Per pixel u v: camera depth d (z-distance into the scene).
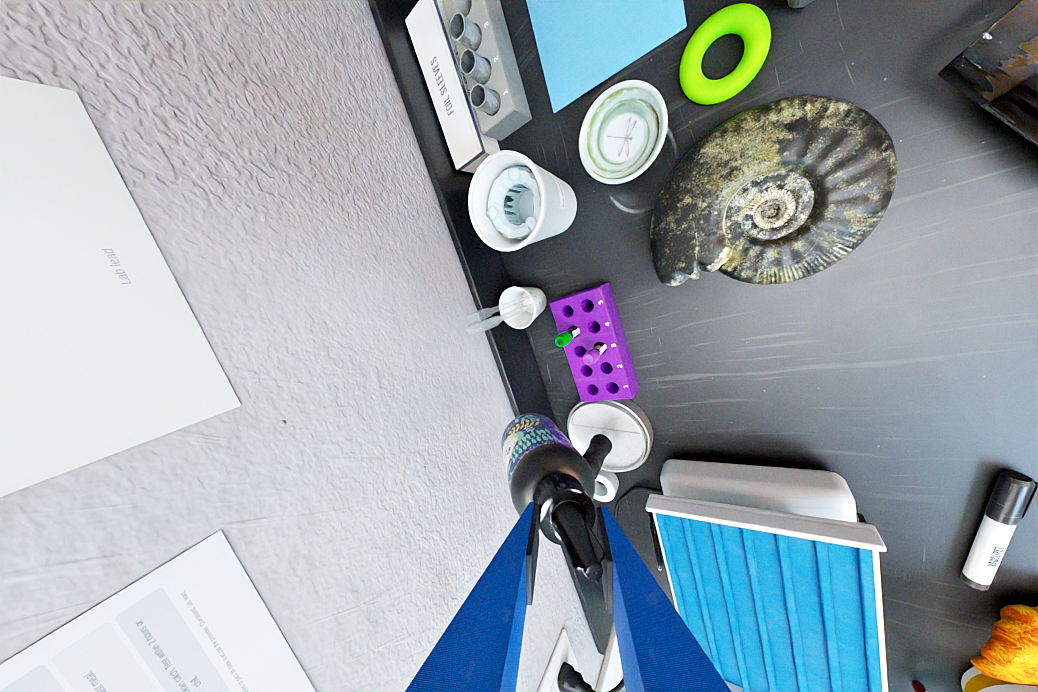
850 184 0.255
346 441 0.284
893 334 0.300
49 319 0.171
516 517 0.451
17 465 0.158
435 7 0.379
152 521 0.189
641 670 0.066
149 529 0.188
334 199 0.310
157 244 0.209
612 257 0.413
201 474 0.209
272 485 0.237
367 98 0.360
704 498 0.393
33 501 0.160
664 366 0.424
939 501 0.322
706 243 0.312
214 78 0.248
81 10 0.198
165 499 0.195
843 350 0.323
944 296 0.276
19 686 0.149
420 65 0.413
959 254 0.264
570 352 0.448
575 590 0.544
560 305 0.431
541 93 0.392
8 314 0.162
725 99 0.300
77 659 0.162
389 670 0.283
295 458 0.252
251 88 0.267
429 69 0.407
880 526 0.356
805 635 0.327
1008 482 0.282
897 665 0.394
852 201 0.258
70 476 0.170
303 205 0.286
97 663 0.167
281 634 0.227
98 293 0.186
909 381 0.305
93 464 0.176
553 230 0.378
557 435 0.177
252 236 0.252
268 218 0.263
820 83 0.273
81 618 0.165
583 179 0.400
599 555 0.104
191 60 0.238
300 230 0.281
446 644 0.072
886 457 0.333
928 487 0.323
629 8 0.318
